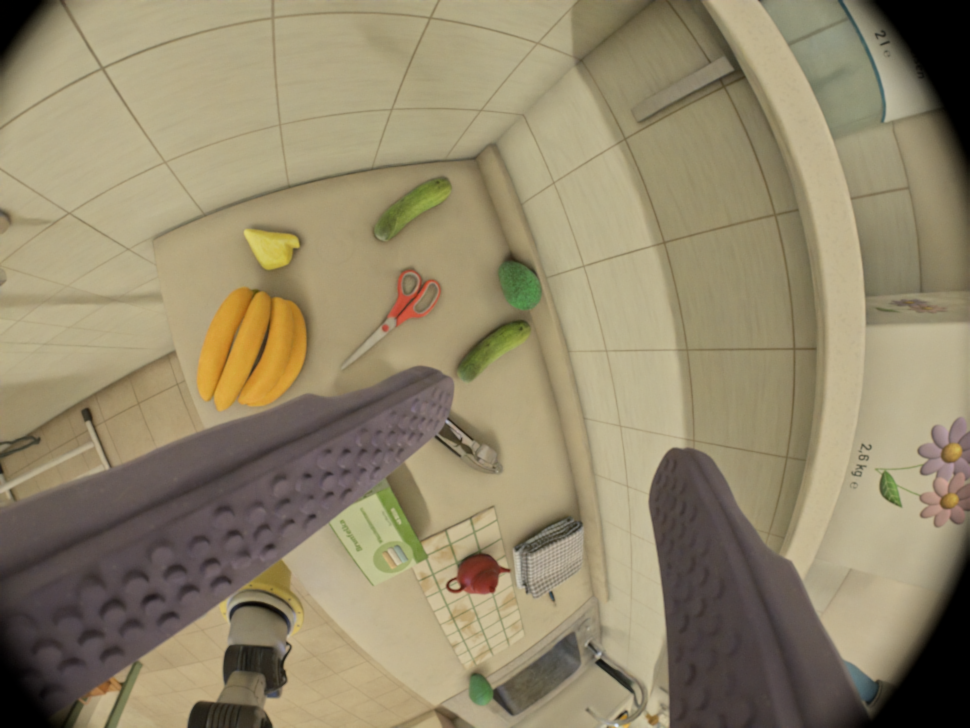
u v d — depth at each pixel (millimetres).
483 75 281
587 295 464
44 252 133
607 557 647
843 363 65
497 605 565
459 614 522
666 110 221
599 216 381
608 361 474
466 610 529
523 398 579
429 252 492
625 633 655
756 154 163
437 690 500
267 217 375
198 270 331
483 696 476
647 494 473
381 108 297
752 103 137
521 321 531
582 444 579
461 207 517
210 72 130
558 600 662
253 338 305
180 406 939
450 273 509
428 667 491
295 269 399
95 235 193
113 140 116
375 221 450
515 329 515
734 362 275
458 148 472
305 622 1123
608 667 838
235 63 137
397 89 270
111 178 150
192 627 821
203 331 339
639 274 363
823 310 73
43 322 211
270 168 320
